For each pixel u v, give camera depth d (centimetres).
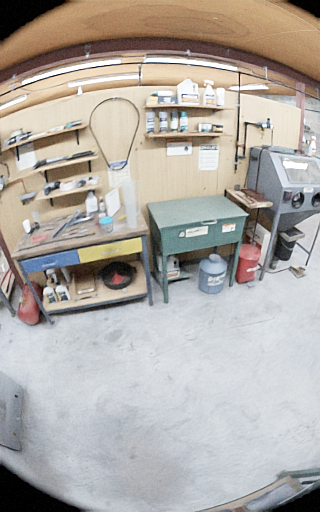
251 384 149.9
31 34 48.5
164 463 96.0
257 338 187.9
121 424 122.2
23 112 124.3
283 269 263.8
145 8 60.6
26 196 165.5
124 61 192.6
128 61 195.2
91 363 165.9
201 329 200.0
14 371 142.5
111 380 154.3
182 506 59.1
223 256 293.2
